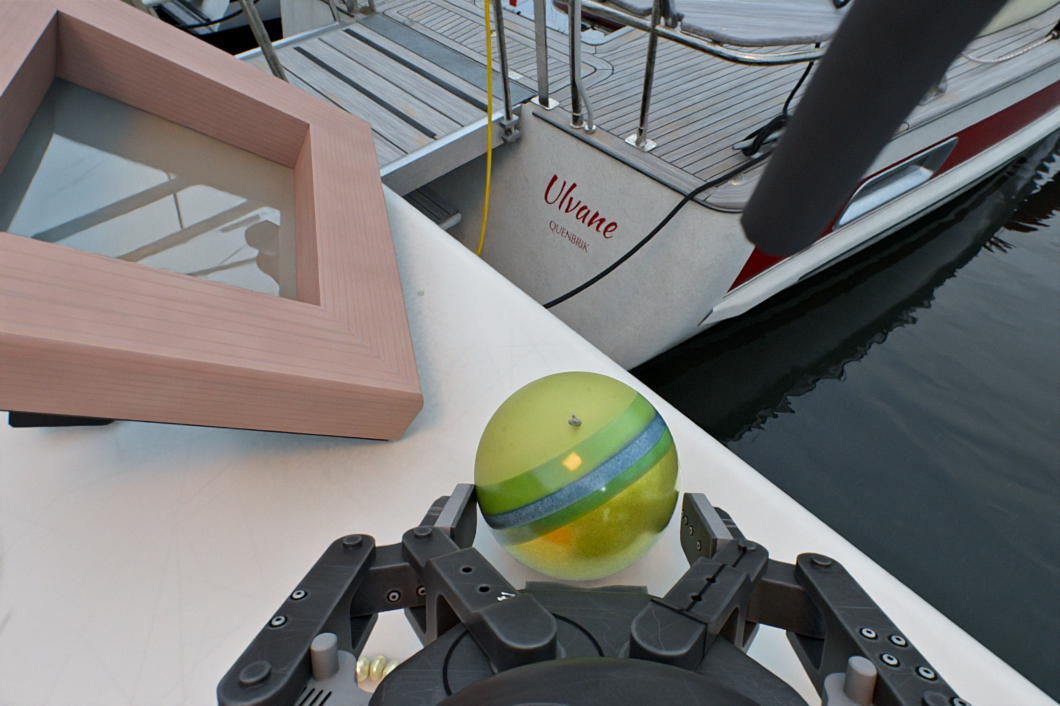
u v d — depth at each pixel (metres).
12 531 0.227
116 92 0.268
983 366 2.252
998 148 2.044
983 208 2.874
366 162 0.321
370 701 0.091
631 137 1.475
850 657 0.108
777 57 1.099
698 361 2.305
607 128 1.514
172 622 0.203
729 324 2.426
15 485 0.240
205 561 0.217
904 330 2.380
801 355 2.310
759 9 1.187
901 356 2.294
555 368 0.271
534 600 0.103
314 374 0.197
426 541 0.140
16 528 0.227
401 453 0.244
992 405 2.136
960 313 2.431
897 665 0.099
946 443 2.041
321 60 1.818
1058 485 1.929
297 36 1.913
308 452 0.246
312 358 0.201
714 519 0.162
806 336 2.373
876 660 0.100
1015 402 2.142
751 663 0.100
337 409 0.211
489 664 0.097
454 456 0.243
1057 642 1.629
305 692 0.097
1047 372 2.225
